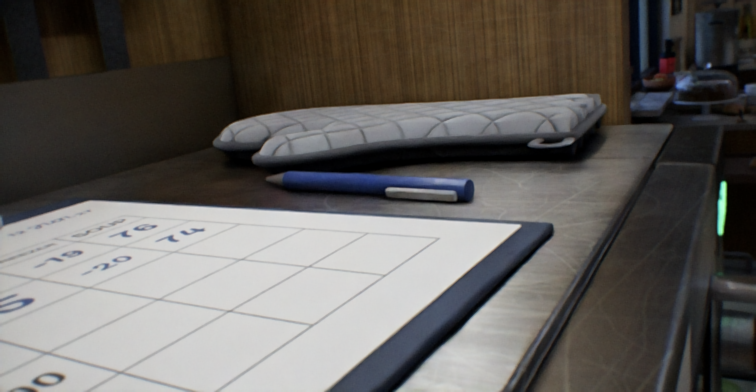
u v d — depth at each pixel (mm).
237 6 672
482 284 207
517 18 544
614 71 519
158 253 275
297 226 292
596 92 530
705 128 448
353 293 208
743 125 2970
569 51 531
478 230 258
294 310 200
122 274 253
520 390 161
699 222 262
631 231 259
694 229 253
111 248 291
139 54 590
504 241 245
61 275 260
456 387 157
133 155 587
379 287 211
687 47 5666
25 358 188
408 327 182
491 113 416
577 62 531
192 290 227
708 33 3807
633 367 161
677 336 177
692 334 219
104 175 561
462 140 404
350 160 420
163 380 166
